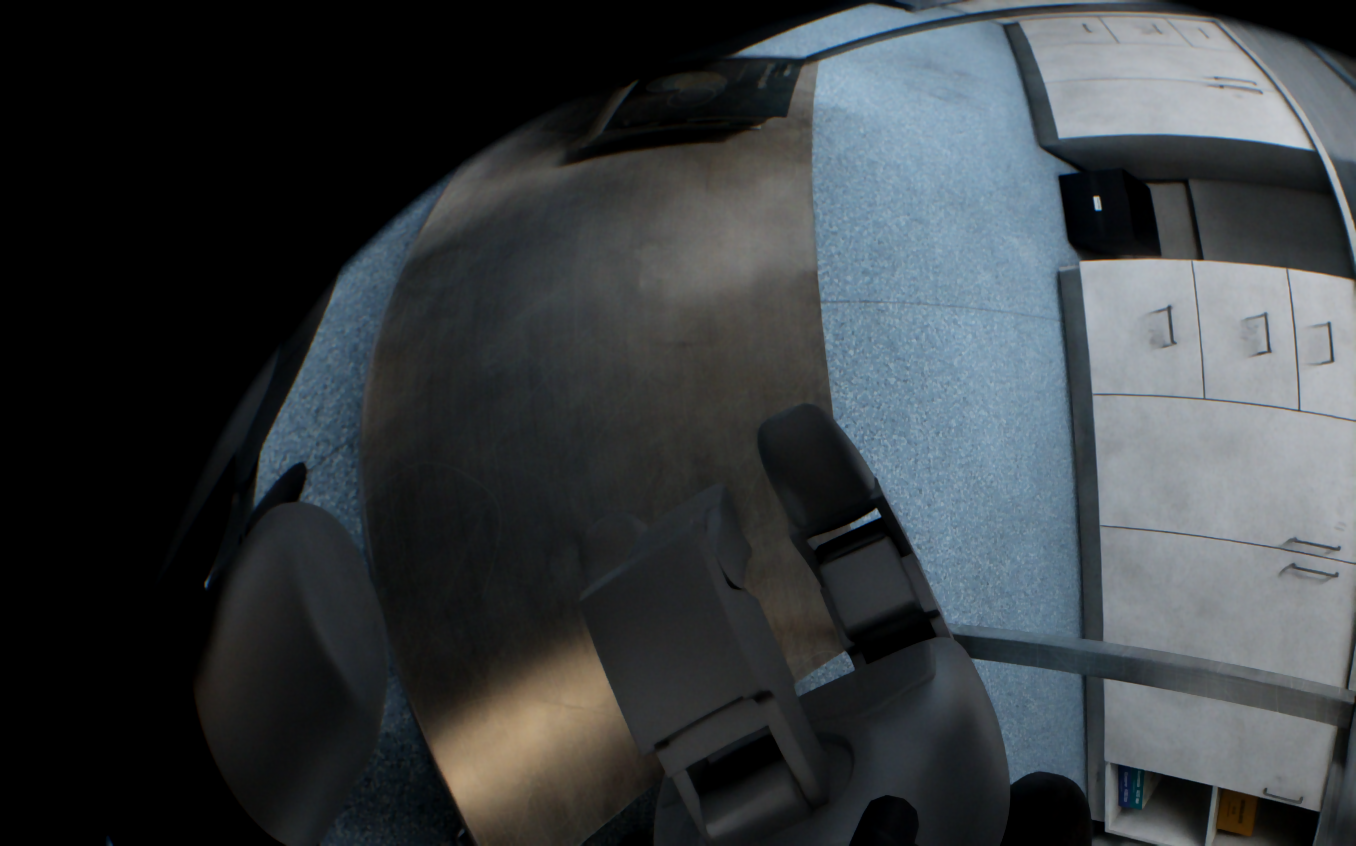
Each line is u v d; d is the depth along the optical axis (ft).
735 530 0.388
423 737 1.391
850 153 1.873
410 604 1.178
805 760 0.373
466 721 1.510
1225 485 5.283
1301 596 5.642
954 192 2.834
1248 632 6.164
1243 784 7.315
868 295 2.892
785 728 0.367
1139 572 6.308
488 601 1.445
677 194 1.002
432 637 1.299
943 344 3.683
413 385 0.733
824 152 1.727
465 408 1.003
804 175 1.382
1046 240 4.061
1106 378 5.025
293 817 0.207
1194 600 6.227
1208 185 3.733
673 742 0.366
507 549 1.432
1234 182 3.530
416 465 0.956
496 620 1.499
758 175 1.204
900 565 0.519
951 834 0.403
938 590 4.689
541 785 1.844
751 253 1.550
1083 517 6.388
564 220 0.688
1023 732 6.602
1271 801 8.989
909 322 3.306
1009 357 4.399
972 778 0.431
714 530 0.359
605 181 0.628
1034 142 2.993
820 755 0.403
